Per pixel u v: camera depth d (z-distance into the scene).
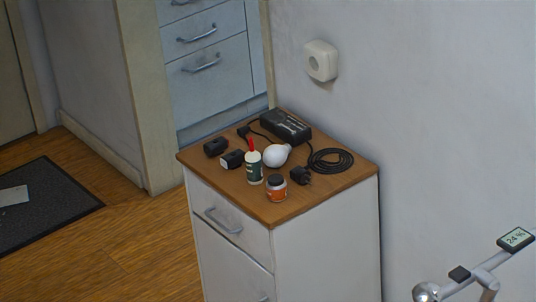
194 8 3.925
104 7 3.639
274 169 2.696
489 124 2.300
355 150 2.770
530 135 2.211
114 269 3.685
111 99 3.944
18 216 3.949
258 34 4.180
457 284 1.966
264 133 2.832
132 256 3.736
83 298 3.572
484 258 2.525
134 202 3.991
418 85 2.439
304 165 2.703
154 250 3.756
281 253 2.603
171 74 3.995
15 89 4.254
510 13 2.102
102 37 3.763
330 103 2.767
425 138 2.506
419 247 2.727
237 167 2.709
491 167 2.358
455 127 2.398
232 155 2.692
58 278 3.663
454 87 2.340
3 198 4.043
